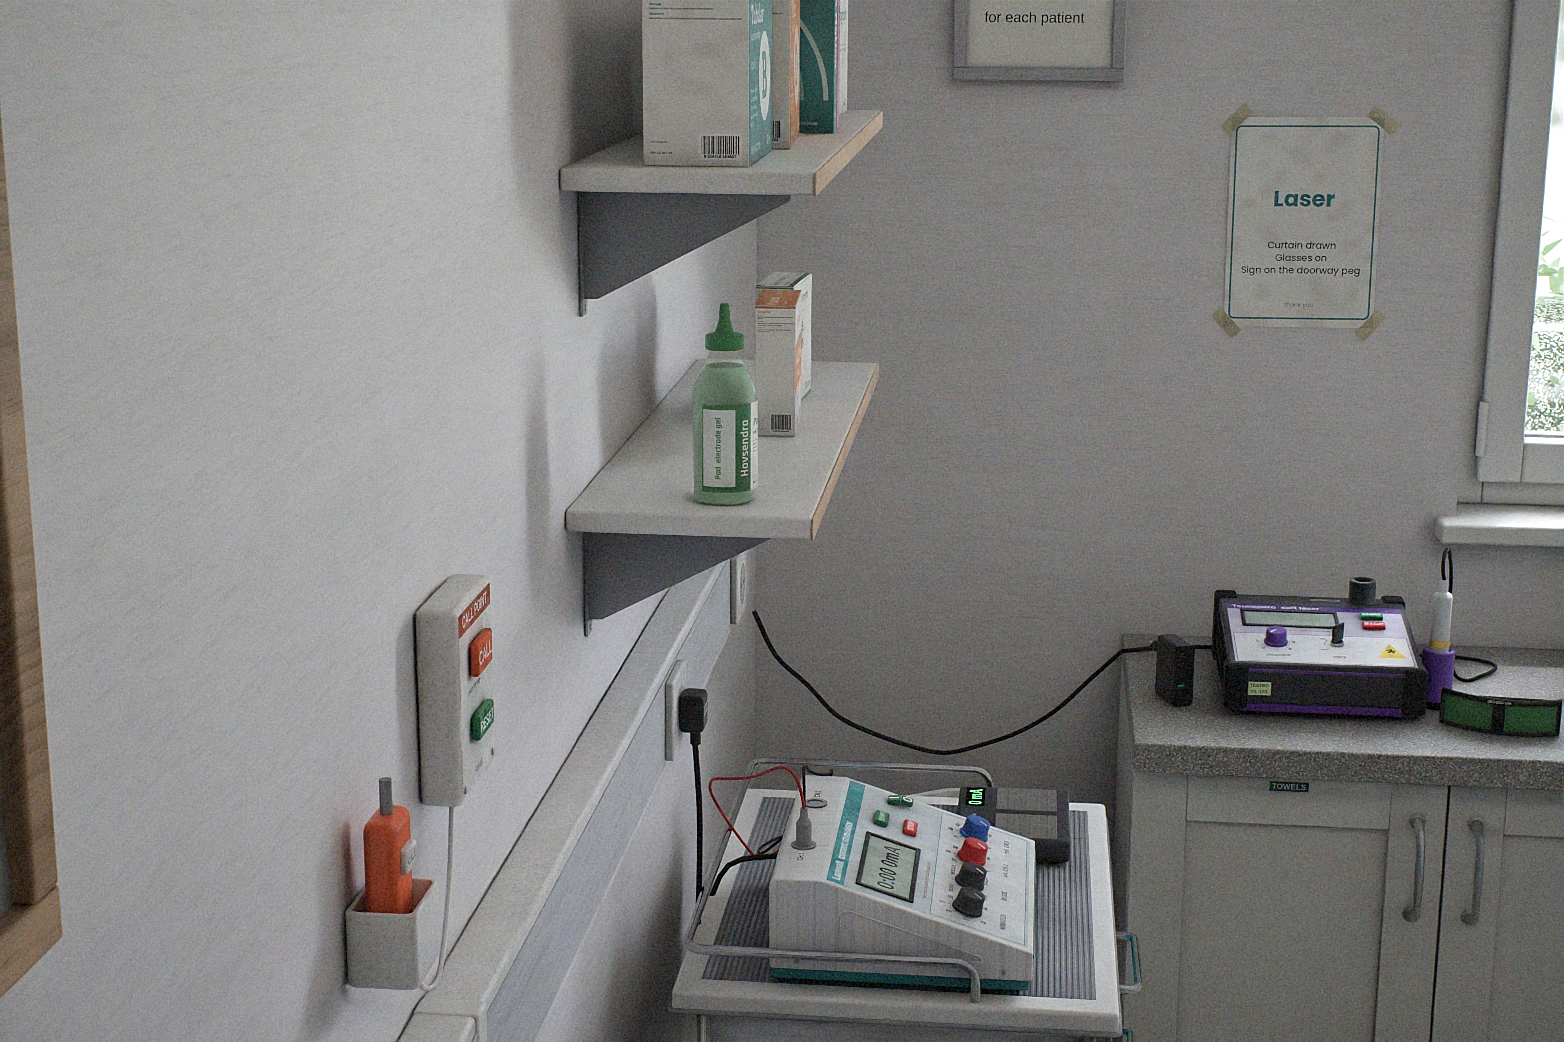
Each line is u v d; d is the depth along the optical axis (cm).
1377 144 325.4
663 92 198.0
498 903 176.7
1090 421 339.3
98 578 103.1
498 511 179.7
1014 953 227.2
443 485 162.7
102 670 103.9
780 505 207.1
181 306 112.0
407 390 152.6
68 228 98.8
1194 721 305.3
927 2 327.8
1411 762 293.3
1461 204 326.3
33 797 93.2
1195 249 331.8
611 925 235.4
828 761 282.4
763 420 236.2
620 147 218.6
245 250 120.8
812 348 341.3
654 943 263.6
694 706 237.8
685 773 283.5
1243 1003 307.5
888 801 252.6
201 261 114.5
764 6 206.3
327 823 138.1
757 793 283.9
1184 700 311.2
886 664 351.4
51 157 96.9
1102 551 343.7
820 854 234.4
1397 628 314.4
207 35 114.4
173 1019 114.0
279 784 129.0
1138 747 296.8
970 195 333.5
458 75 163.4
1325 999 306.1
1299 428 336.2
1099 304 335.1
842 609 350.2
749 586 342.4
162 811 111.6
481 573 174.8
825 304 339.5
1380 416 334.5
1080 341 336.7
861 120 255.6
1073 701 349.6
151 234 108.0
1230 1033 308.7
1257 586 342.3
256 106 121.8
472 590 160.6
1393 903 301.1
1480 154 324.5
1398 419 334.3
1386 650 308.2
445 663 156.0
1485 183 333.5
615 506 206.4
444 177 160.4
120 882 106.8
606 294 208.8
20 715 91.8
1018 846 252.6
